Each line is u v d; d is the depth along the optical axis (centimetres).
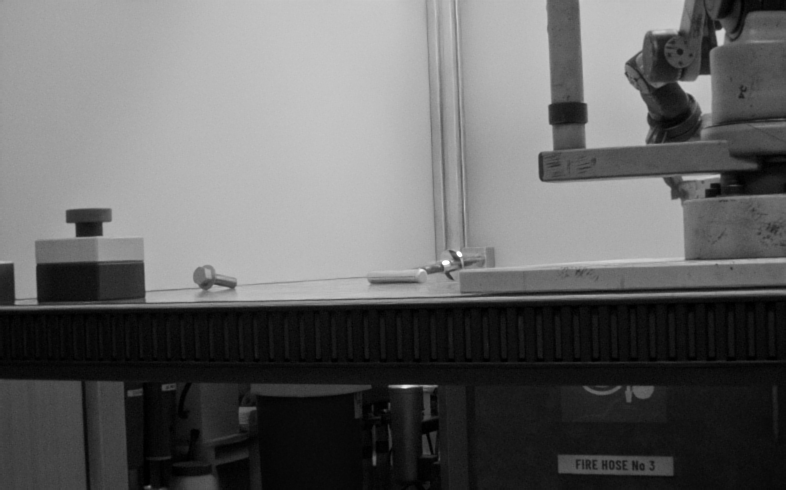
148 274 151.2
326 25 188.8
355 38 196.2
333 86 190.0
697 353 88.4
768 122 103.4
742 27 106.6
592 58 210.5
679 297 88.8
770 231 101.8
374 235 199.3
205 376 108.7
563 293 95.9
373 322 98.0
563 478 267.0
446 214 217.5
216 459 459.6
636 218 207.9
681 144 106.7
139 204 150.2
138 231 149.9
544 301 92.6
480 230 218.5
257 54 172.8
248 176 170.0
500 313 94.3
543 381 97.0
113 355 107.9
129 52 149.4
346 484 411.1
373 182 199.6
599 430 263.9
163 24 155.1
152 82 153.0
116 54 147.3
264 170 173.4
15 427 312.4
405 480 466.8
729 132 105.0
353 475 413.5
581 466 265.3
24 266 133.2
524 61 215.1
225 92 166.1
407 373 101.4
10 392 311.5
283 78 178.2
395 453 468.6
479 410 274.1
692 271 92.7
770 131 103.3
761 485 251.0
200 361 104.1
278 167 176.4
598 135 210.3
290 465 407.5
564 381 96.3
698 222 106.0
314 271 183.6
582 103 111.5
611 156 109.1
